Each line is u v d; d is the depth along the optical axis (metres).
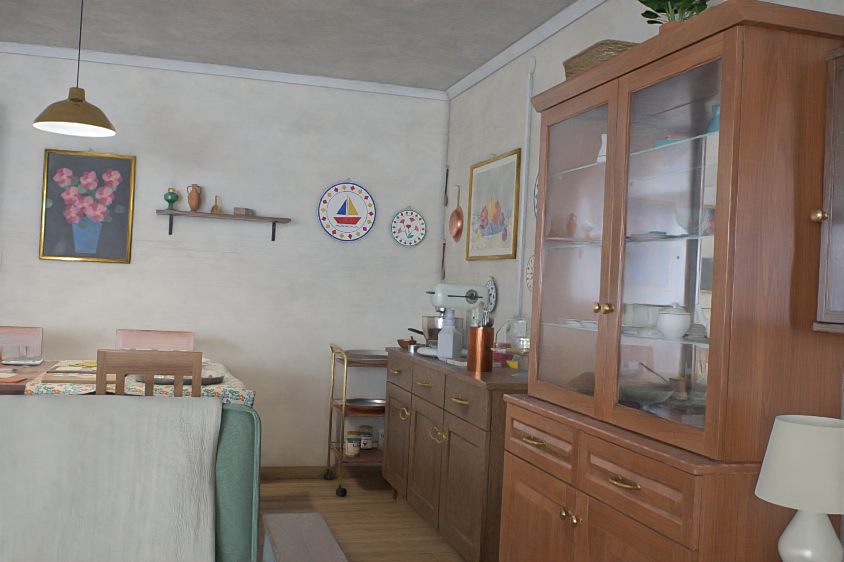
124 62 4.728
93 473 1.975
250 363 4.956
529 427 2.834
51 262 4.648
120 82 4.736
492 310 4.347
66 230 4.661
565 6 3.563
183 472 2.028
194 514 2.027
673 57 2.203
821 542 1.742
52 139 4.641
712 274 1.998
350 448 4.763
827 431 1.713
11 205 4.588
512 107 4.244
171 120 4.815
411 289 5.221
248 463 2.137
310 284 5.048
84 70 4.682
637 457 2.151
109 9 3.896
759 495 1.796
